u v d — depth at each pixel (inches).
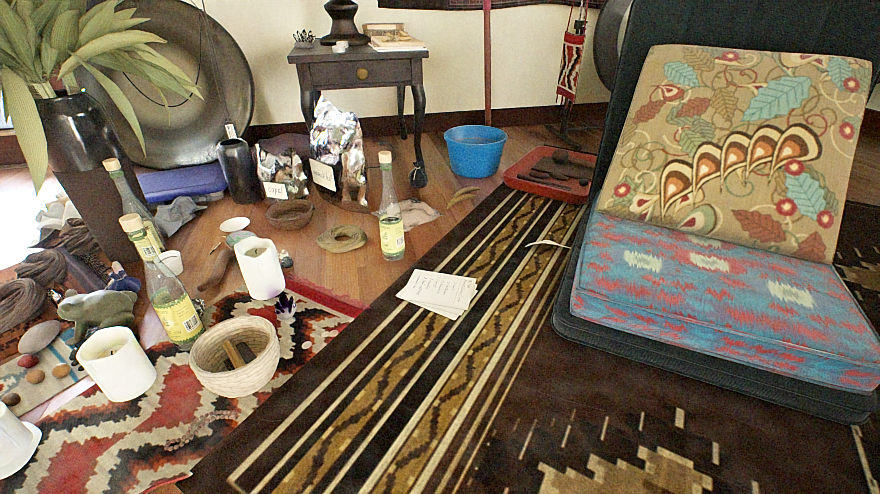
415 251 39.44
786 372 23.20
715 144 29.82
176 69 38.71
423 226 43.60
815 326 23.18
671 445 22.06
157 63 37.09
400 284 34.36
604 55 62.53
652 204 31.52
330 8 48.93
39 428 23.02
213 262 37.84
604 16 59.01
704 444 22.08
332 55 43.84
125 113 31.44
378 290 34.31
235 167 45.39
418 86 48.51
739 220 28.96
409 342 28.70
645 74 34.05
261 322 26.70
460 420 23.46
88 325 28.83
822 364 21.93
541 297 32.90
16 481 20.41
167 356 27.83
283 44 59.52
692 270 27.71
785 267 27.90
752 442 22.13
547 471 20.91
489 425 23.18
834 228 27.44
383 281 35.37
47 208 44.90
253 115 63.85
